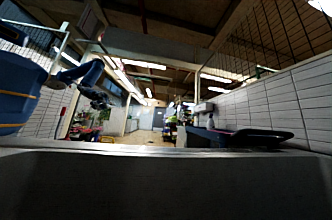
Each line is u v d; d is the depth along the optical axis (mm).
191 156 162
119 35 1428
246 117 525
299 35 1543
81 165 124
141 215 124
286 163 197
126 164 136
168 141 3036
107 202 120
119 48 1380
